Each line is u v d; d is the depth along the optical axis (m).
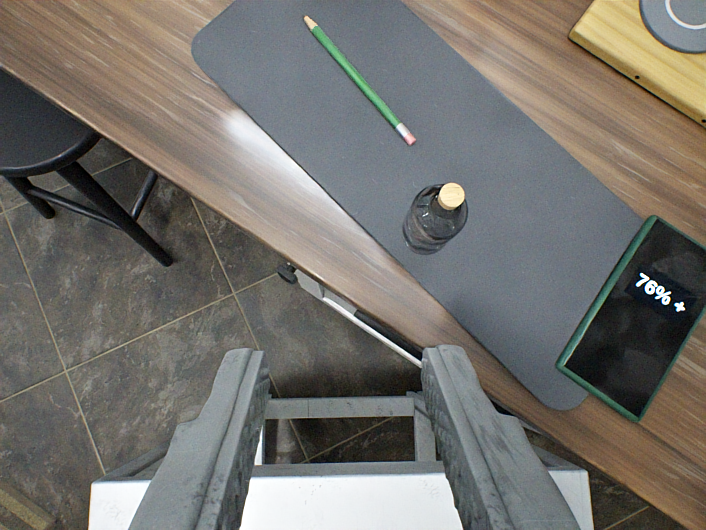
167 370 1.131
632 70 0.424
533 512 0.082
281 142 0.418
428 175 0.415
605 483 1.106
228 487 0.090
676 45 0.418
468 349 0.397
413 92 0.427
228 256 1.176
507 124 0.424
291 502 0.377
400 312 0.401
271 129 0.420
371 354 1.144
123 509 0.374
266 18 0.436
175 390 1.124
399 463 0.426
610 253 0.407
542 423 0.388
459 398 0.114
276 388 1.128
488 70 0.437
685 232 0.416
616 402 0.377
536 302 0.399
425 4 0.446
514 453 0.096
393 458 1.107
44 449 1.099
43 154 0.741
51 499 1.082
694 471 0.384
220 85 0.425
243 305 1.158
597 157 0.425
